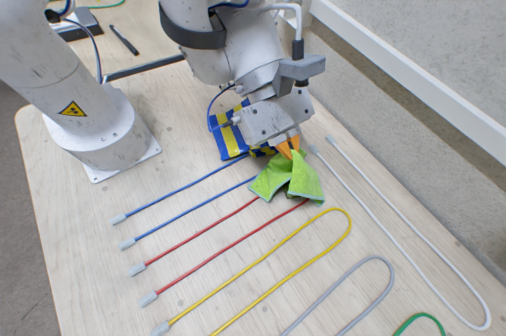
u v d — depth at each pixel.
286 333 0.281
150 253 0.316
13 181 1.069
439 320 0.311
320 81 0.483
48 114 0.263
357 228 0.365
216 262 0.319
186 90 0.480
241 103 0.441
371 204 0.389
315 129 0.462
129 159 0.360
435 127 0.327
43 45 0.205
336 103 0.473
